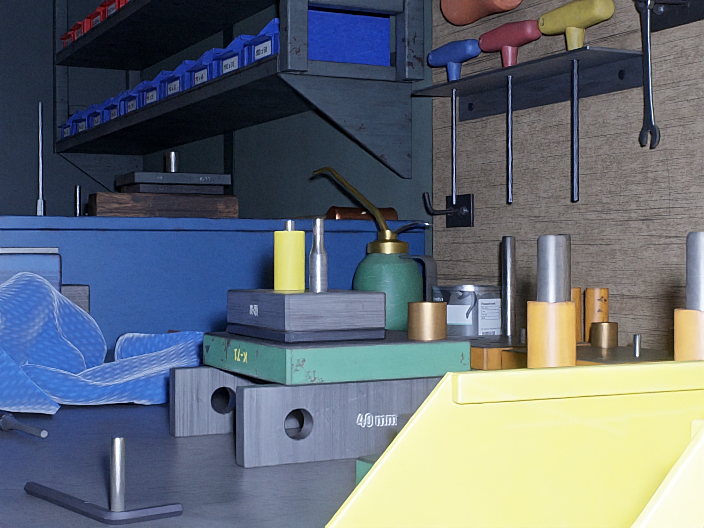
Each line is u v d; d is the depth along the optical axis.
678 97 1.090
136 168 2.717
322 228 0.640
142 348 0.880
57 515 0.475
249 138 2.136
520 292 1.321
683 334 0.445
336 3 1.493
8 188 2.676
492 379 0.310
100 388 0.803
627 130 1.155
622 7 1.161
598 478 0.328
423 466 0.306
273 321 0.622
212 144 2.315
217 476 0.558
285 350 0.587
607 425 0.330
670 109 1.099
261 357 0.616
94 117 2.387
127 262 1.367
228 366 0.661
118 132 2.209
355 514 0.298
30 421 0.745
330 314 0.618
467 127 1.420
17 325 0.825
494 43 1.270
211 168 2.321
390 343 0.612
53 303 0.854
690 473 0.214
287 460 0.590
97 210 1.536
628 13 1.152
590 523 0.327
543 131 1.280
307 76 1.512
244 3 2.001
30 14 2.697
